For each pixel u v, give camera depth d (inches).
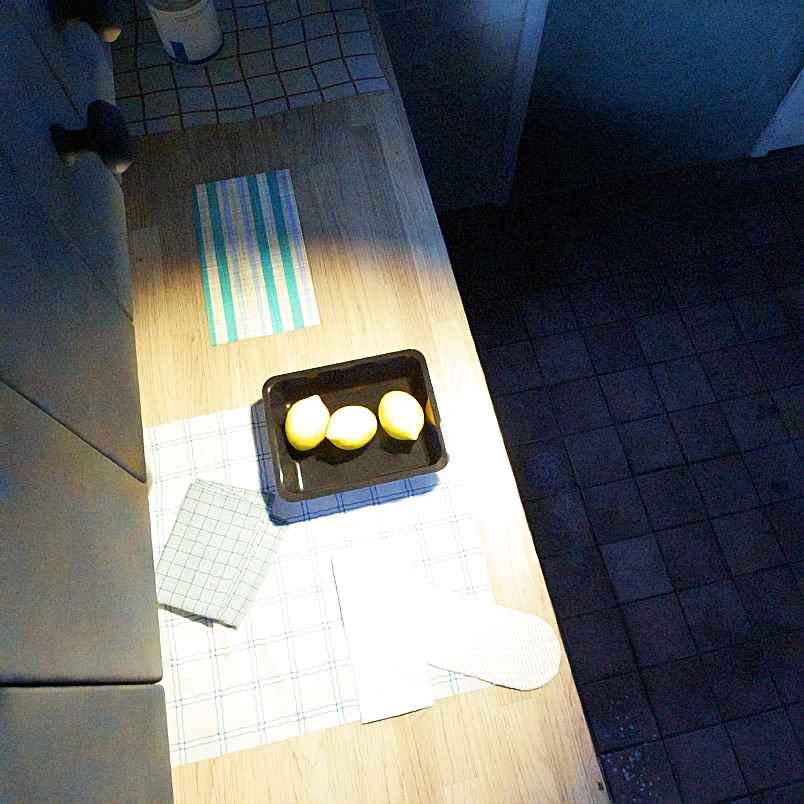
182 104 46.24
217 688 32.33
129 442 13.59
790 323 80.79
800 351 79.28
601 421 75.88
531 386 77.49
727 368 78.43
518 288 82.41
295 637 33.22
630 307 81.45
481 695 32.28
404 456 36.70
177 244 41.96
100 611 10.63
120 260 15.58
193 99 46.43
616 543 70.75
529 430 75.44
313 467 36.45
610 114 77.45
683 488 72.99
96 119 12.70
